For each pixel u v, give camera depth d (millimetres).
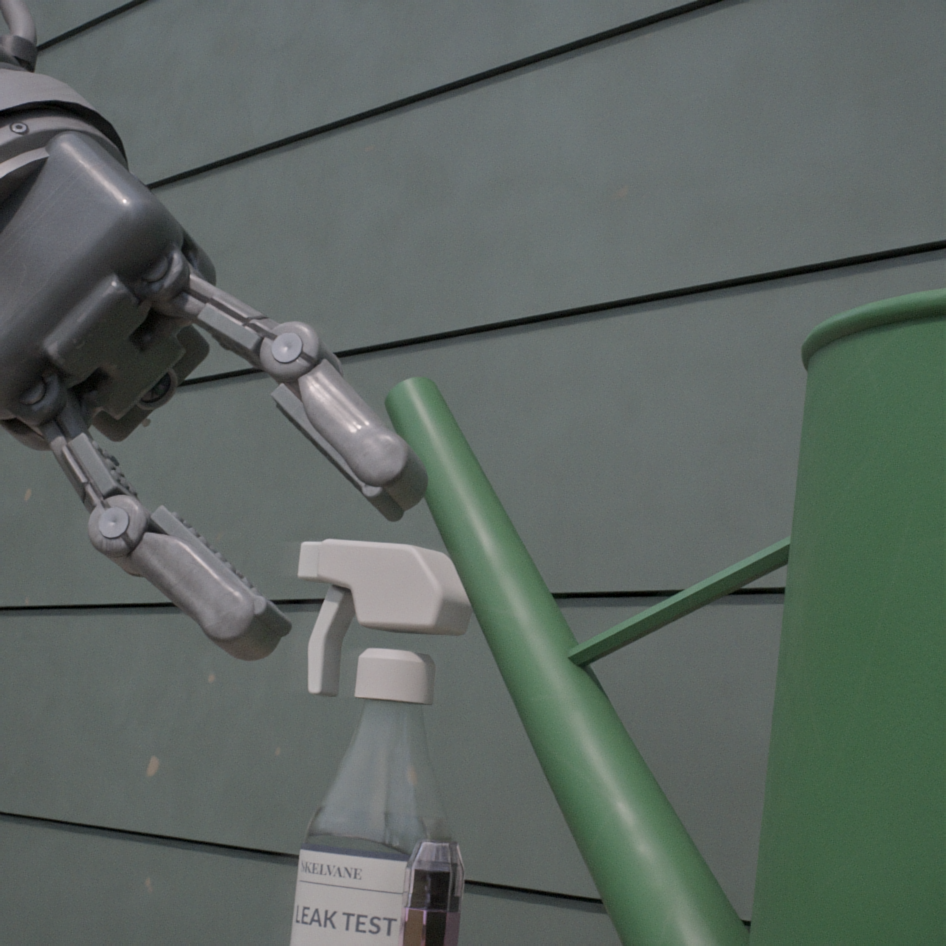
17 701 1618
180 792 1408
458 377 1241
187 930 1379
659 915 584
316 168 1400
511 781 1144
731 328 1066
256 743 1347
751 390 1047
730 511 1043
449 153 1282
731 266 1068
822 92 1040
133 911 1437
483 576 659
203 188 1516
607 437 1126
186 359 540
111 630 1523
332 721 1286
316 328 1364
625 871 595
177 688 1436
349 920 984
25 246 495
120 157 525
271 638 474
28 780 1581
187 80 1556
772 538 1017
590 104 1182
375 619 1014
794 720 483
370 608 1016
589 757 616
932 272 969
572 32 1200
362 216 1345
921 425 459
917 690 447
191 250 513
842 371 486
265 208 1442
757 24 1086
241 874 1341
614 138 1160
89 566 1557
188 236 509
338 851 993
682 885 588
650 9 1149
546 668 635
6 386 491
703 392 1074
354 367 1329
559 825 1107
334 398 477
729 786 1016
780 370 1034
